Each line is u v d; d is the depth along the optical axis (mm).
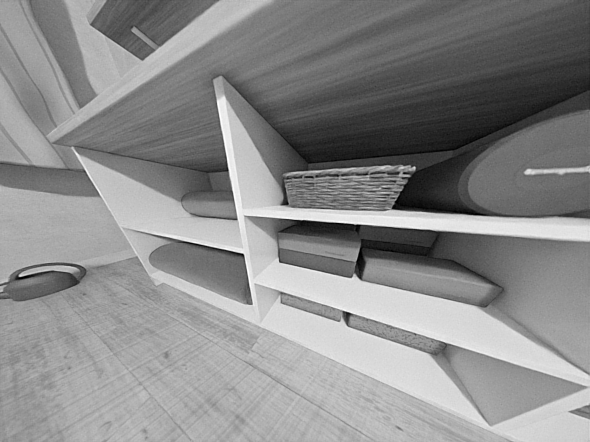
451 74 165
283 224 440
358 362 310
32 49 526
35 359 369
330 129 299
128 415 277
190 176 747
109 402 294
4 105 478
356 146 392
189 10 343
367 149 414
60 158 586
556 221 137
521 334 196
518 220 141
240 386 322
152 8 340
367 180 206
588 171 129
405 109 230
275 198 359
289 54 145
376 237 456
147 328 461
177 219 671
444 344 304
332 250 314
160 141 375
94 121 279
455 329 202
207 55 147
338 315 396
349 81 177
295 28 123
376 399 303
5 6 476
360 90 191
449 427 267
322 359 378
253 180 262
